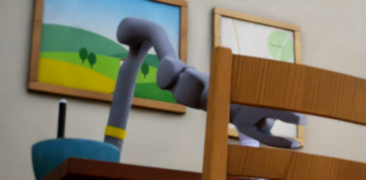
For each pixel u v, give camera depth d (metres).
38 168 1.631
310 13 3.331
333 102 1.321
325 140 3.171
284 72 1.287
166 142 2.848
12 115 2.621
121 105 1.876
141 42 1.896
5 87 2.638
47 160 1.615
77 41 2.793
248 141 1.858
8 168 2.563
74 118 2.716
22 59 2.694
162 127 2.858
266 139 1.586
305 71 1.305
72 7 2.824
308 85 1.302
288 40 3.220
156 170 1.340
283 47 3.198
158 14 2.977
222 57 1.241
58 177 1.314
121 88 1.880
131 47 1.925
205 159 1.212
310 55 3.265
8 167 2.564
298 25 3.254
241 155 1.230
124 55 2.861
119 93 1.879
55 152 1.610
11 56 2.679
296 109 1.283
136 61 1.894
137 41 1.880
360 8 3.469
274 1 3.263
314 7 3.351
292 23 3.272
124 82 1.881
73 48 2.778
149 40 1.836
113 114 1.875
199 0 3.095
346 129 3.235
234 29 3.115
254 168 1.234
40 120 2.659
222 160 1.207
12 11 2.729
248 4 3.198
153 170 1.338
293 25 3.242
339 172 1.303
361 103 1.354
